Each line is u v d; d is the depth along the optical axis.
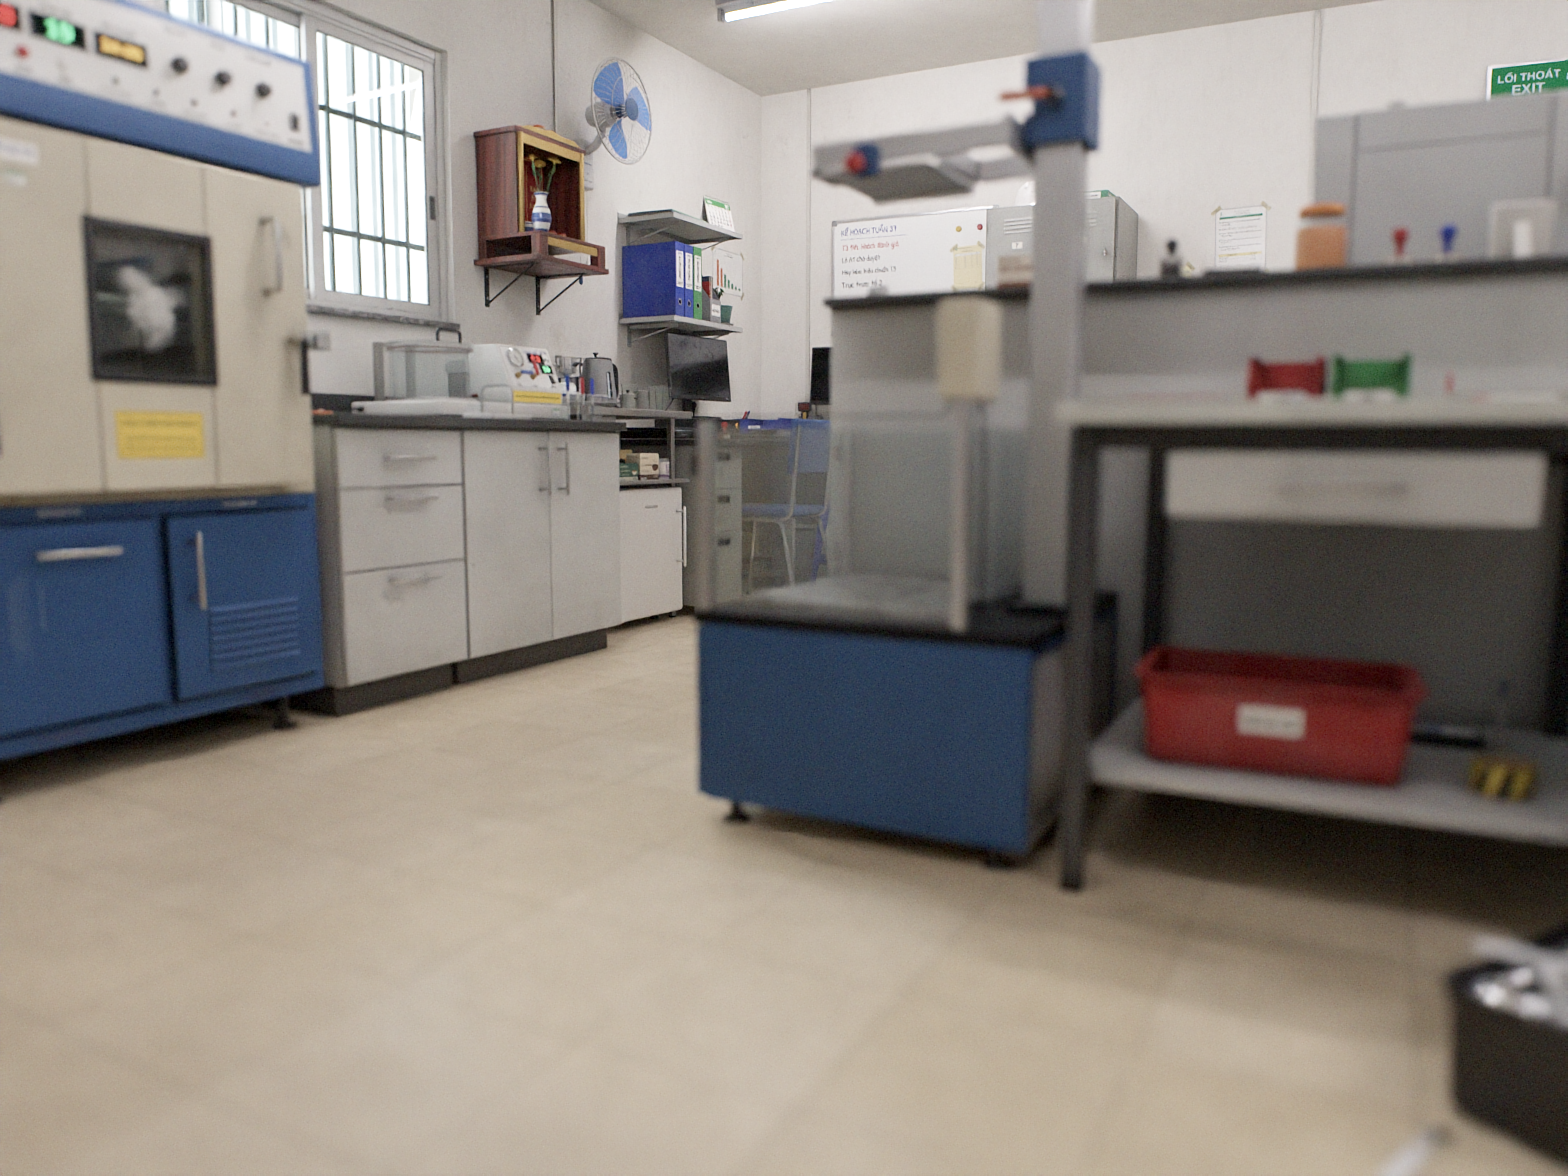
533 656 3.696
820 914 1.735
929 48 5.313
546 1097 1.238
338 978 1.514
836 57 5.444
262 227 2.559
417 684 3.252
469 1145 1.150
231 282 2.500
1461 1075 1.178
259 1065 1.296
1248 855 1.983
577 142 4.685
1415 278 2.086
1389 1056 1.316
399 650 3.105
